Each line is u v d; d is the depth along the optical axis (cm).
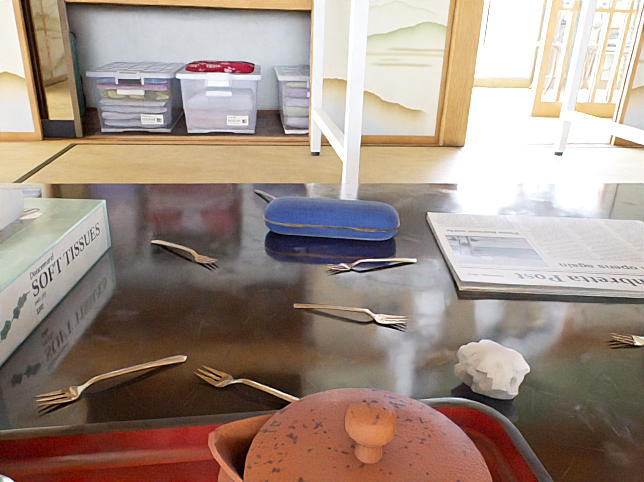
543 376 39.0
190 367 38.6
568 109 254.4
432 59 263.4
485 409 31.4
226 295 48.9
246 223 66.3
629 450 32.3
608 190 85.2
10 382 36.5
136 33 326.3
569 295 51.0
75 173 207.7
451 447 19.8
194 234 62.4
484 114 381.5
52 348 40.3
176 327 43.6
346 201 63.1
